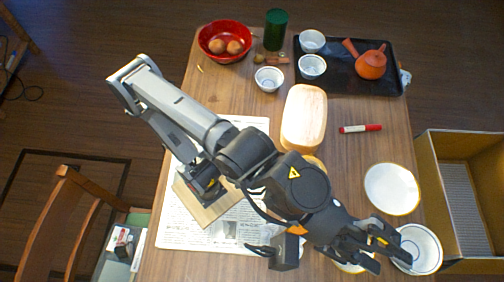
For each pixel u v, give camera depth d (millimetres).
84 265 1416
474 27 2234
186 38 2083
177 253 783
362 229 411
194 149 682
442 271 924
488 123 1848
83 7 2197
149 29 2112
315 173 363
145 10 2198
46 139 1705
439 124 1832
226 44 1093
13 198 1547
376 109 1004
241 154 402
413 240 770
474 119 1858
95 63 1962
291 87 1033
